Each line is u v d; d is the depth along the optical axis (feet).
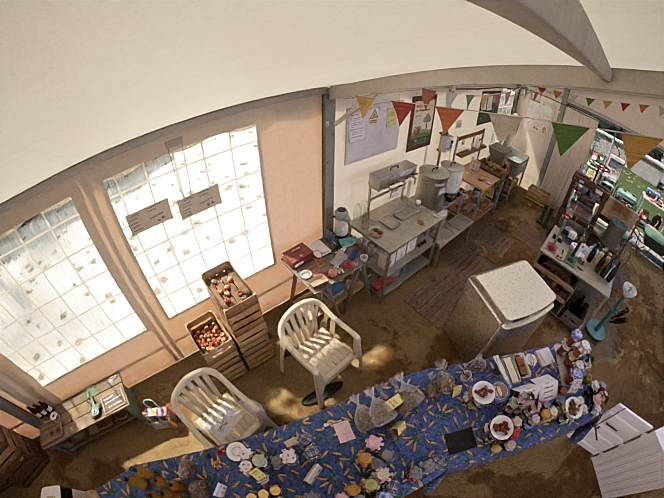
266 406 8.362
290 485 4.739
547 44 1.953
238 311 7.445
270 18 0.946
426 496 6.181
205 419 6.604
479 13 1.188
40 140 1.147
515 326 7.370
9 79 0.420
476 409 6.016
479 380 6.610
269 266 10.049
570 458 6.261
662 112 9.034
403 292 12.115
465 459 5.090
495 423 5.193
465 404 6.146
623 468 4.686
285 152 8.155
